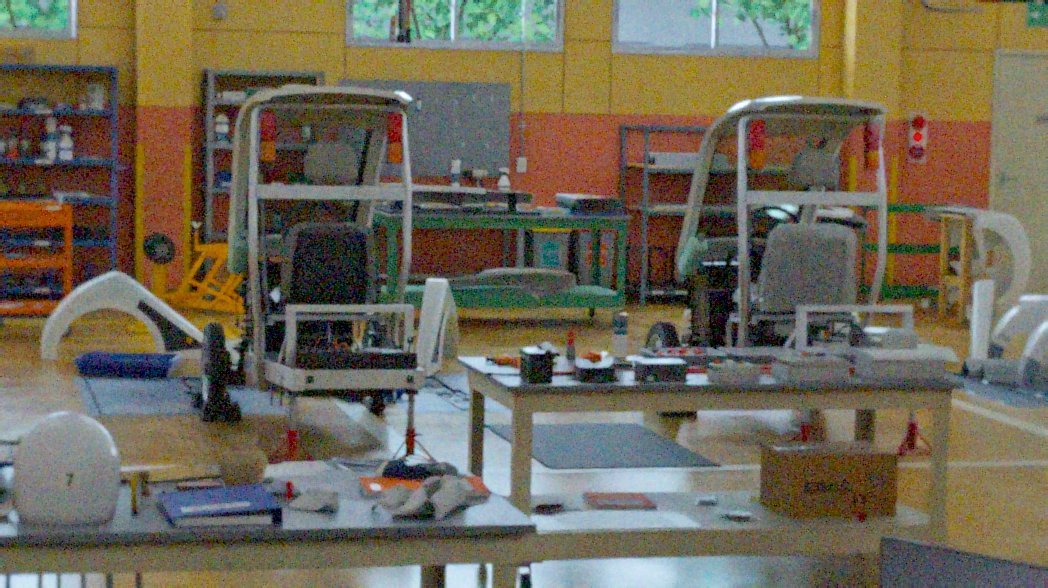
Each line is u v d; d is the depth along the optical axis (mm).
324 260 11302
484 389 8332
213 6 18917
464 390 13521
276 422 12084
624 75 19734
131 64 18809
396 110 11406
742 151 11792
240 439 5642
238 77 19010
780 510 8402
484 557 5368
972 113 20467
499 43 19492
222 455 5651
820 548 8182
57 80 18690
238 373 12332
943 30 20341
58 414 5310
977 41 20420
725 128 12289
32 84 18649
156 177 18632
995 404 13432
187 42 18597
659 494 8760
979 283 15552
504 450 11318
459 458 11043
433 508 5396
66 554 5153
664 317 18182
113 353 14189
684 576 8464
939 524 8276
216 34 18941
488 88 19445
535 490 10209
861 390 8166
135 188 18742
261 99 11115
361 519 5364
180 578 8239
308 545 5273
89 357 14162
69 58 18696
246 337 12348
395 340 11474
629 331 17062
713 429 12182
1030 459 11403
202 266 19057
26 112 18223
